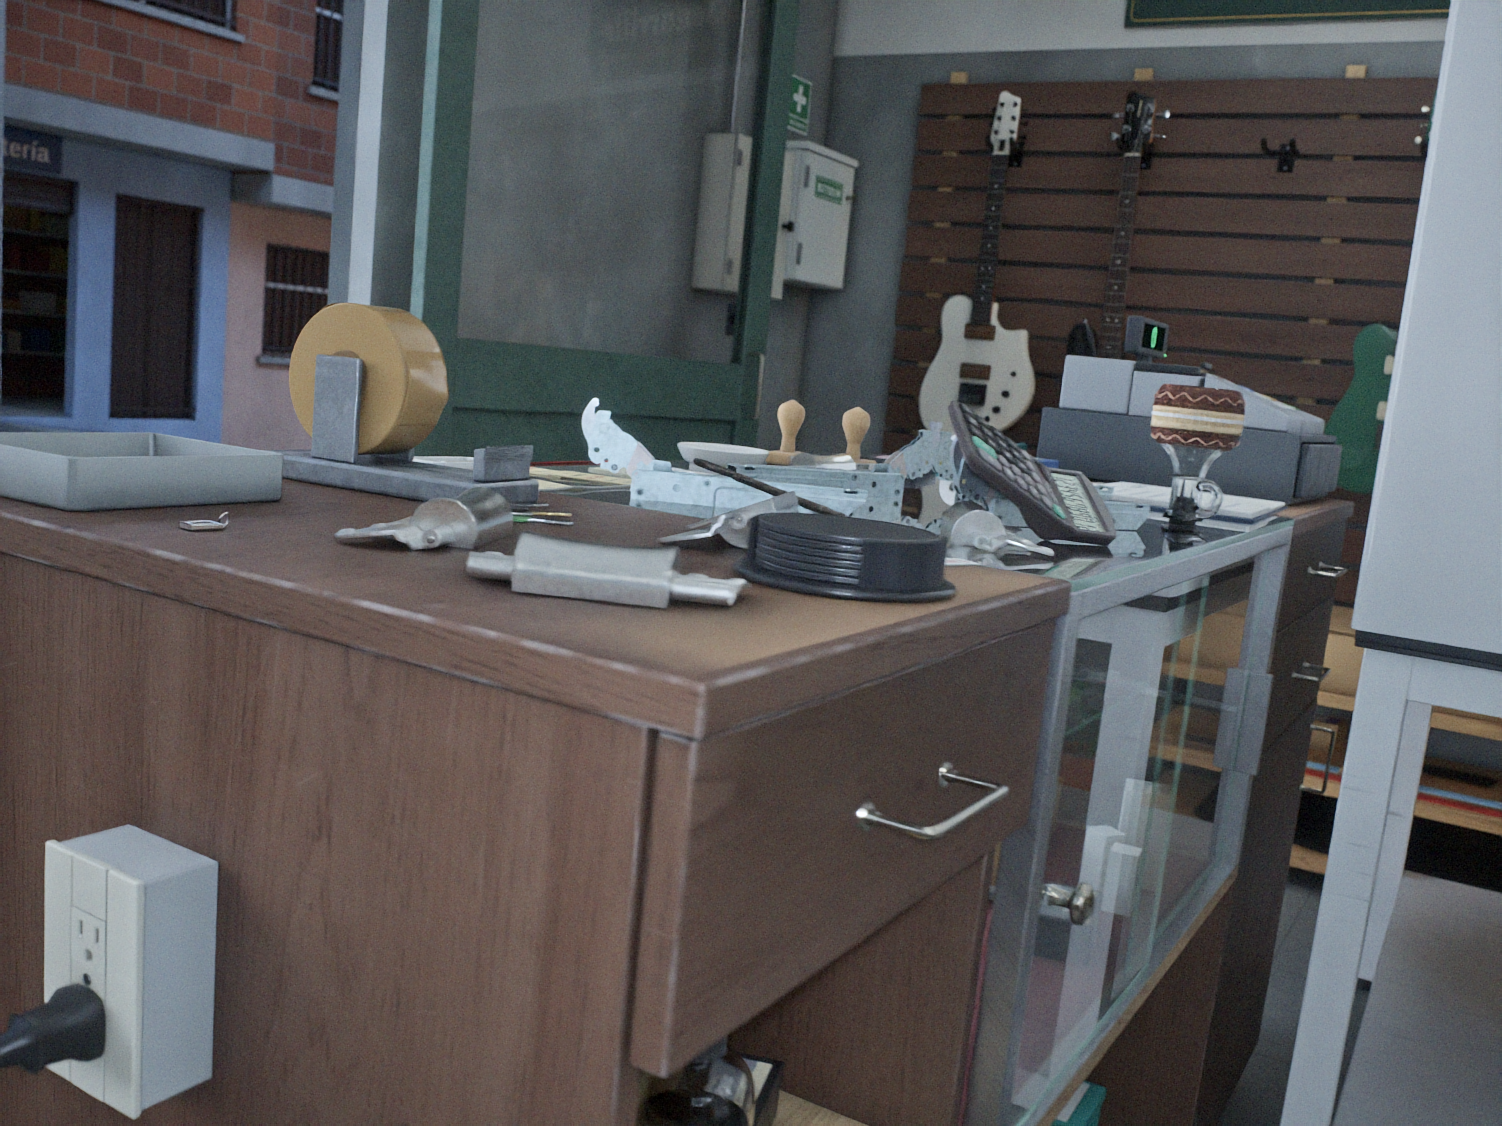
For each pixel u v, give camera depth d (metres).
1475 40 1.328
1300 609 1.757
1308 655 1.897
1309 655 1.907
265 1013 0.634
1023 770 0.843
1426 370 1.376
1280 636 1.648
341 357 0.947
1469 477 1.365
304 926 0.614
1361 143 3.286
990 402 3.711
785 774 0.563
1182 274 3.570
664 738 0.504
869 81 3.986
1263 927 1.968
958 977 0.889
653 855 0.511
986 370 3.699
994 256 3.663
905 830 0.629
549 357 2.888
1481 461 1.358
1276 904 2.055
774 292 3.763
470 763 0.552
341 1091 0.610
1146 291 3.585
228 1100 0.654
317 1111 0.620
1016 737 0.820
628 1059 0.531
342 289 2.694
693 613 0.616
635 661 0.509
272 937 0.626
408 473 0.927
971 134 3.799
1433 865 3.018
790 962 0.597
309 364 0.972
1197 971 1.641
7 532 0.705
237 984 0.643
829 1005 0.941
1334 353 3.358
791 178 3.741
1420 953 2.155
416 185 2.712
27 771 0.721
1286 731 1.832
